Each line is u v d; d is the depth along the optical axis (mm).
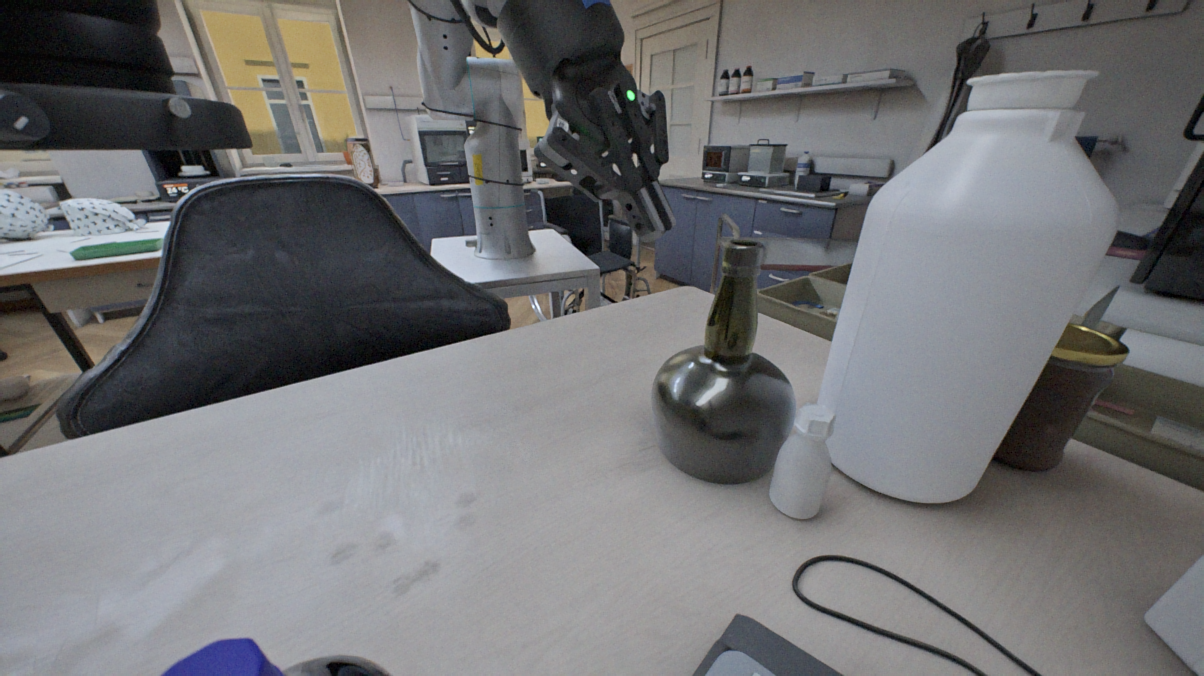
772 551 287
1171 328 620
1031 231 221
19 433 1528
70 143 153
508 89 853
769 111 3101
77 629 241
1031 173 225
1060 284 231
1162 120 1654
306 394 466
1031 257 226
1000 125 237
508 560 282
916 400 283
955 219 238
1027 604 252
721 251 3020
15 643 234
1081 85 224
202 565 279
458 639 237
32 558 283
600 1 247
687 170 3969
